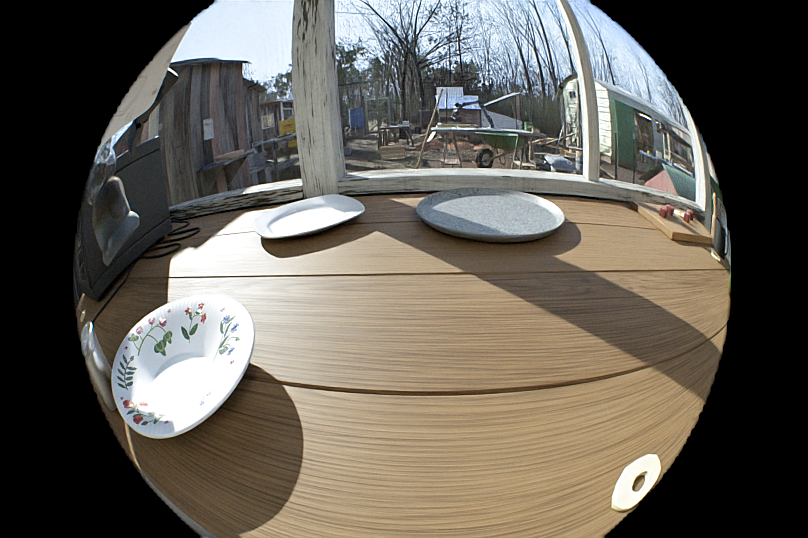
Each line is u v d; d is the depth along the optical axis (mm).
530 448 180
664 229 479
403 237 506
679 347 216
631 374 213
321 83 622
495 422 206
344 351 288
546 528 115
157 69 104
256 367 269
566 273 377
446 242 479
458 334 298
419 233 516
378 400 235
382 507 152
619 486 114
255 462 177
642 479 107
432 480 170
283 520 135
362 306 349
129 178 464
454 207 596
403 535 132
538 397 220
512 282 370
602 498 117
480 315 320
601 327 278
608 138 6658
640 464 121
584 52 505
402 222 564
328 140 692
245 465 173
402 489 165
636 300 306
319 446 197
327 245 501
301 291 385
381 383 251
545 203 583
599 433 173
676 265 365
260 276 430
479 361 264
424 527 137
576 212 583
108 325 315
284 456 186
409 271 410
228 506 132
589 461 154
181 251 560
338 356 282
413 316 328
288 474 172
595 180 687
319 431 209
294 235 497
